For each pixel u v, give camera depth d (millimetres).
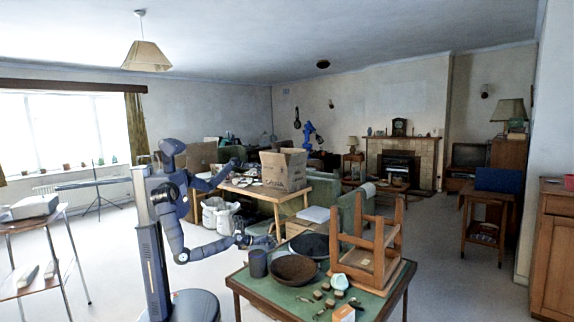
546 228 1720
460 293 2183
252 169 4723
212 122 6417
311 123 6392
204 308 1777
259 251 1403
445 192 4858
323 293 1239
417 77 4821
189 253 1370
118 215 4452
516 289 2199
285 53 4081
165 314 1675
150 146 5395
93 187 4678
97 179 4351
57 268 1705
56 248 3342
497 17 2896
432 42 3836
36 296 2404
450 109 4802
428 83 4716
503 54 4199
